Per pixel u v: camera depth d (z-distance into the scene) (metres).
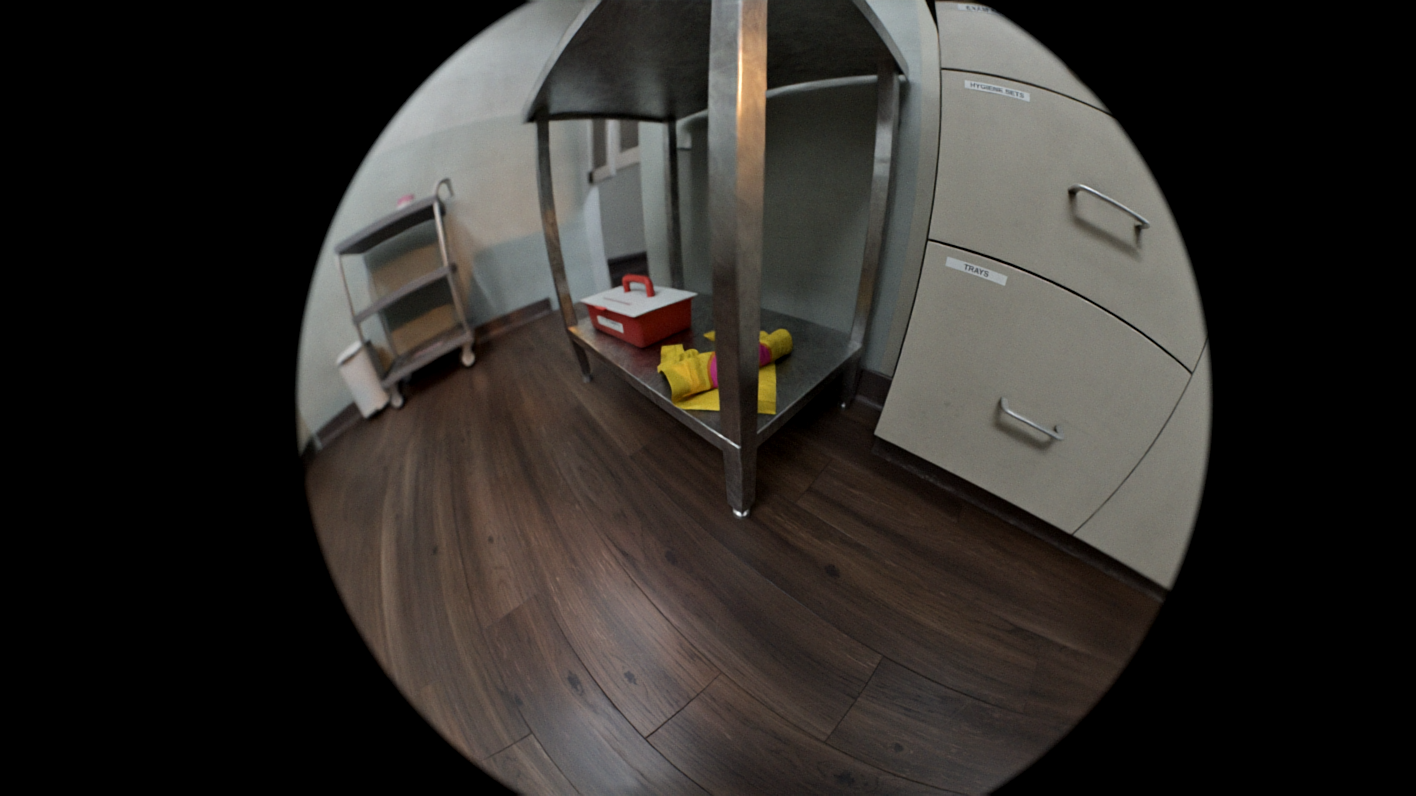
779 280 0.792
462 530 0.379
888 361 0.687
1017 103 0.119
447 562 0.311
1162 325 0.100
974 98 0.152
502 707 0.152
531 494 0.488
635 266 2.365
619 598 0.353
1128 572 0.197
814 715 0.225
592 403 0.754
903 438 0.468
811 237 0.661
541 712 0.173
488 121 0.623
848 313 0.702
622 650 0.287
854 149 0.471
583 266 1.580
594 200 1.410
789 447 0.636
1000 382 0.313
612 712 0.208
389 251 0.544
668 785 0.130
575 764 0.123
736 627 0.334
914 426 0.443
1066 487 0.273
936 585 0.362
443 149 0.519
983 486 0.388
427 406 0.710
